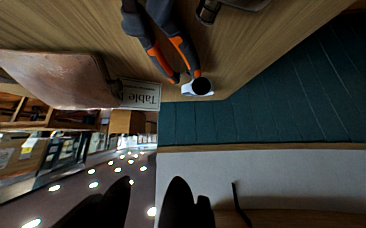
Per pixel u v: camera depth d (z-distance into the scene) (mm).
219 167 504
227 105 581
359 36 724
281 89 614
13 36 124
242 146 510
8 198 3333
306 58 678
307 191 484
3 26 114
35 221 2517
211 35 123
